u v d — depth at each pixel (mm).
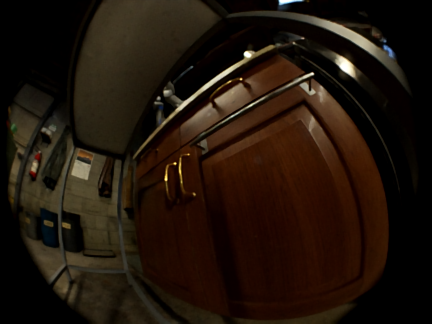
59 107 703
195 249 262
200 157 358
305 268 108
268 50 286
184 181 364
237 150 288
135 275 447
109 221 1072
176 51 287
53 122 611
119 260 643
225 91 381
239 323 101
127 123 491
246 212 227
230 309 128
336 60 124
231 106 341
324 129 175
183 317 143
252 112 291
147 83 360
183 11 167
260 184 229
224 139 320
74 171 876
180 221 324
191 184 342
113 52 203
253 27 867
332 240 101
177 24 203
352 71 96
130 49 224
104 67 229
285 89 195
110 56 209
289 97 236
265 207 207
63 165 732
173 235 332
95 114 370
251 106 233
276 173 216
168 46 263
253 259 177
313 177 168
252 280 154
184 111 485
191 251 266
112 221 1110
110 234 983
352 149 122
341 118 146
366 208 72
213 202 286
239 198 246
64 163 755
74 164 901
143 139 2233
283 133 228
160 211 400
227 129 324
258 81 307
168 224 357
